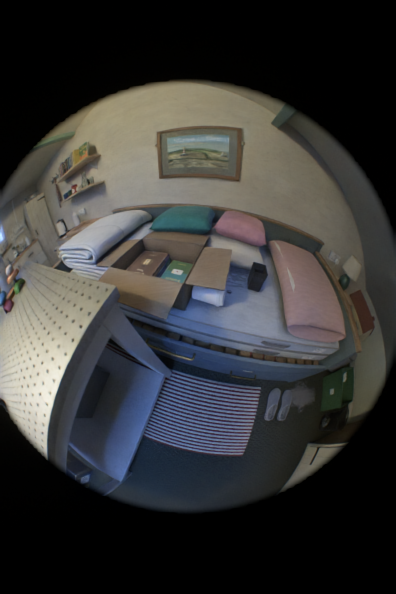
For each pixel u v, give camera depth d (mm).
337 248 623
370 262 317
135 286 420
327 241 653
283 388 732
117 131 374
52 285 218
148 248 687
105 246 555
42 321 152
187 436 572
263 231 580
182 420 657
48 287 214
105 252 586
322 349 399
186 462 412
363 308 531
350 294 769
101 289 201
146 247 686
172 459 429
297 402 613
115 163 678
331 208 440
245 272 693
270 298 575
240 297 582
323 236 649
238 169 588
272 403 627
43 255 1394
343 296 413
